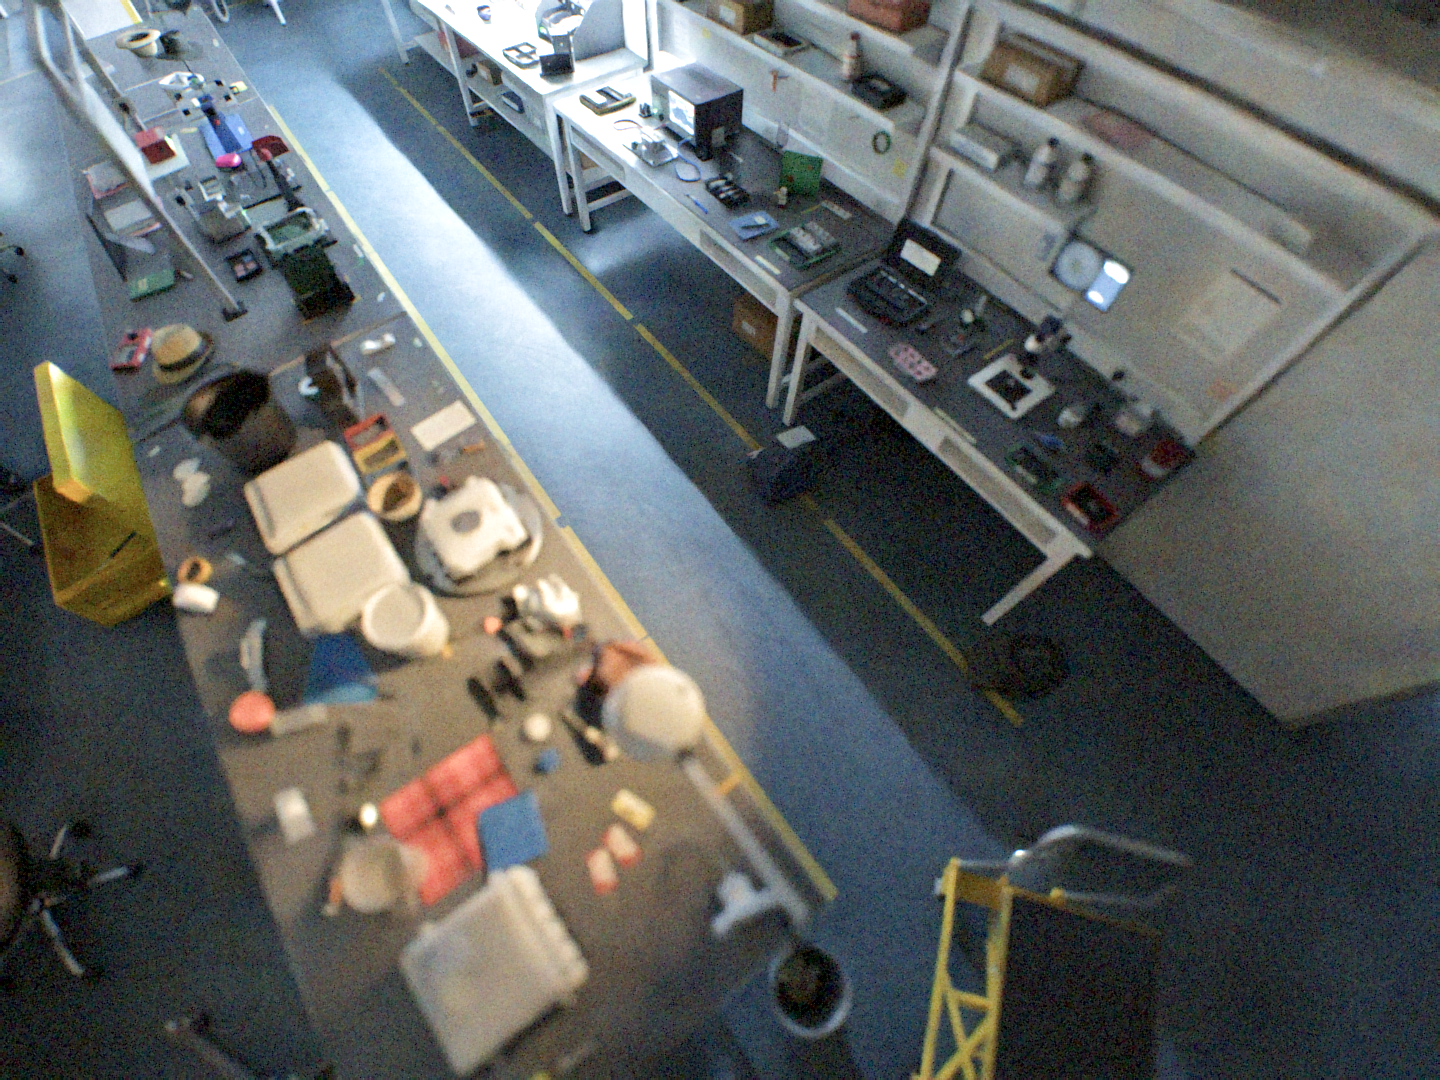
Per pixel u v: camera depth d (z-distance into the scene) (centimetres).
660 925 144.5
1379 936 208.1
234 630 181.1
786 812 234.7
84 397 248.4
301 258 240.9
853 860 226.1
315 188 298.1
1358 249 150.4
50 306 383.4
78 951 206.1
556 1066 128.5
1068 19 148.8
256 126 332.3
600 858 151.7
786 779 240.7
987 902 209.3
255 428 194.3
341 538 186.5
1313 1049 191.7
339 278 249.2
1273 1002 199.4
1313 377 178.3
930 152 221.3
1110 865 223.7
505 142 472.8
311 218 275.7
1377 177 114.9
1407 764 239.3
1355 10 153.6
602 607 185.6
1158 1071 190.9
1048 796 236.6
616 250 402.5
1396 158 137.4
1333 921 211.4
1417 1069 186.6
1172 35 162.1
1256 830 228.4
